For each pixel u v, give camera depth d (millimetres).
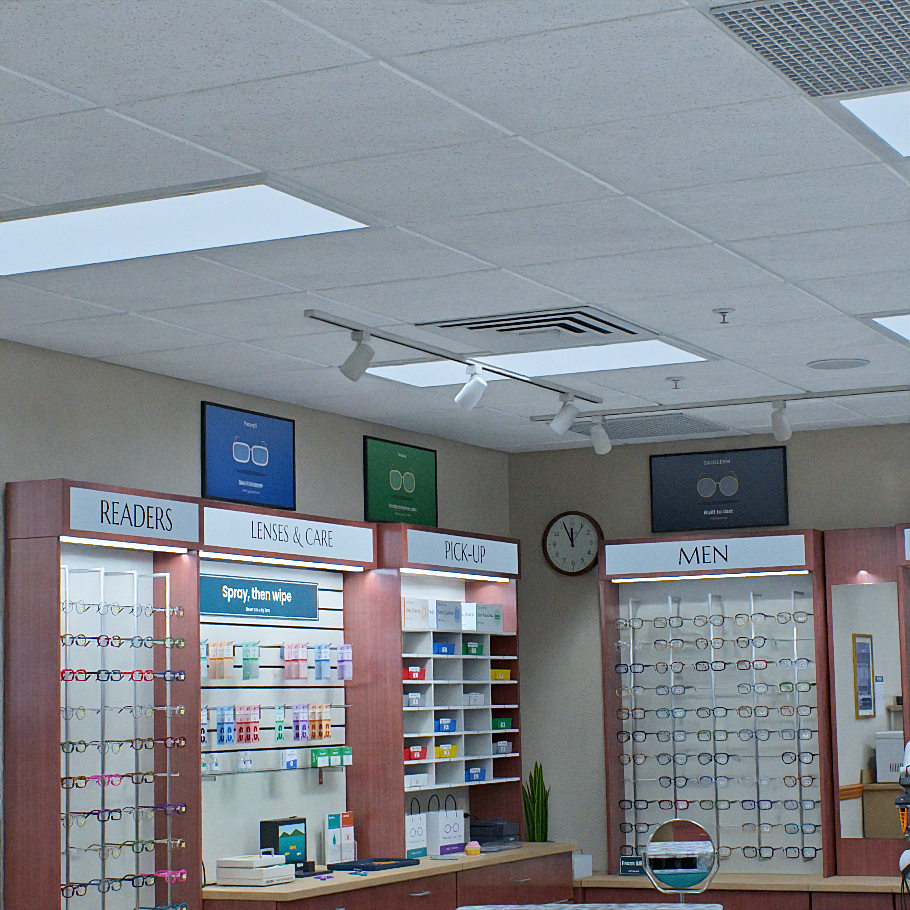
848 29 3759
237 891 7128
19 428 6810
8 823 6579
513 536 10079
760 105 4252
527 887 8786
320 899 7286
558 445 9833
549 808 9869
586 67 3974
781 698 9396
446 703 8925
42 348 6947
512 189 4910
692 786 9540
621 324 6670
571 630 9904
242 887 7263
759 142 4536
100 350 6985
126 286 5940
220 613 7723
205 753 7596
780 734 9383
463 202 5027
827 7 3627
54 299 6105
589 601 9878
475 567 9034
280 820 7724
